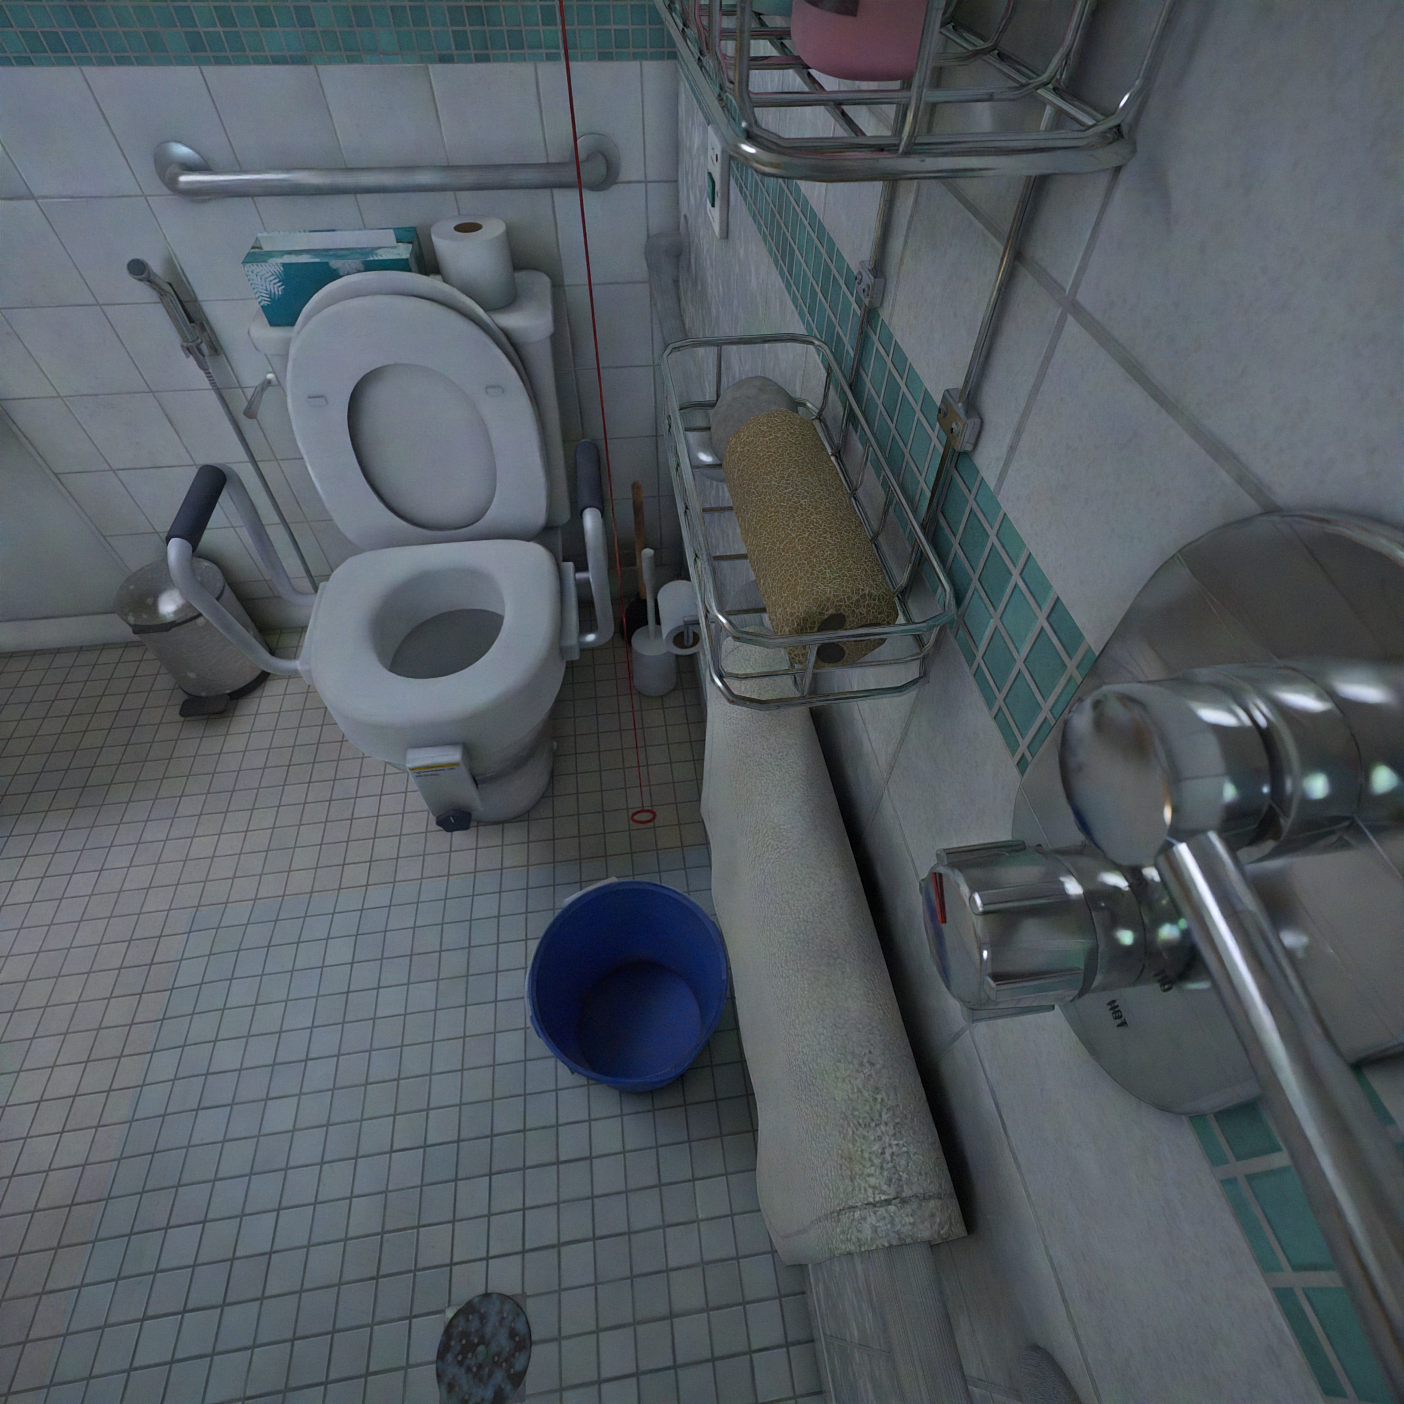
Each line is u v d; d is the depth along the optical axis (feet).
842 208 1.506
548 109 3.659
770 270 2.149
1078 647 0.868
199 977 4.216
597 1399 3.154
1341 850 0.539
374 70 3.461
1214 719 0.528
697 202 3.366
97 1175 3.641
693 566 1.369
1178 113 0.651
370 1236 3.490
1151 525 0.731
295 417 3.693
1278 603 0.569
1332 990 0.558
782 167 0.615
